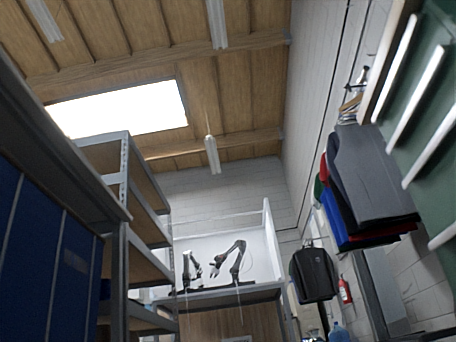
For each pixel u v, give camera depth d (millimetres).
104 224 1529
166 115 6643
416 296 2305
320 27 3447
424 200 900
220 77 5635
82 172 1185
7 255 768
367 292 3501
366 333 3499
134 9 4334
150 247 2771
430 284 2095
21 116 861
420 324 2276
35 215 918
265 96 6171
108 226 1521
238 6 4506
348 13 2684
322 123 3880
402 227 1981
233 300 3473
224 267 3904
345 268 4014
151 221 2398
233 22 4727
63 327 967
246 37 4823
